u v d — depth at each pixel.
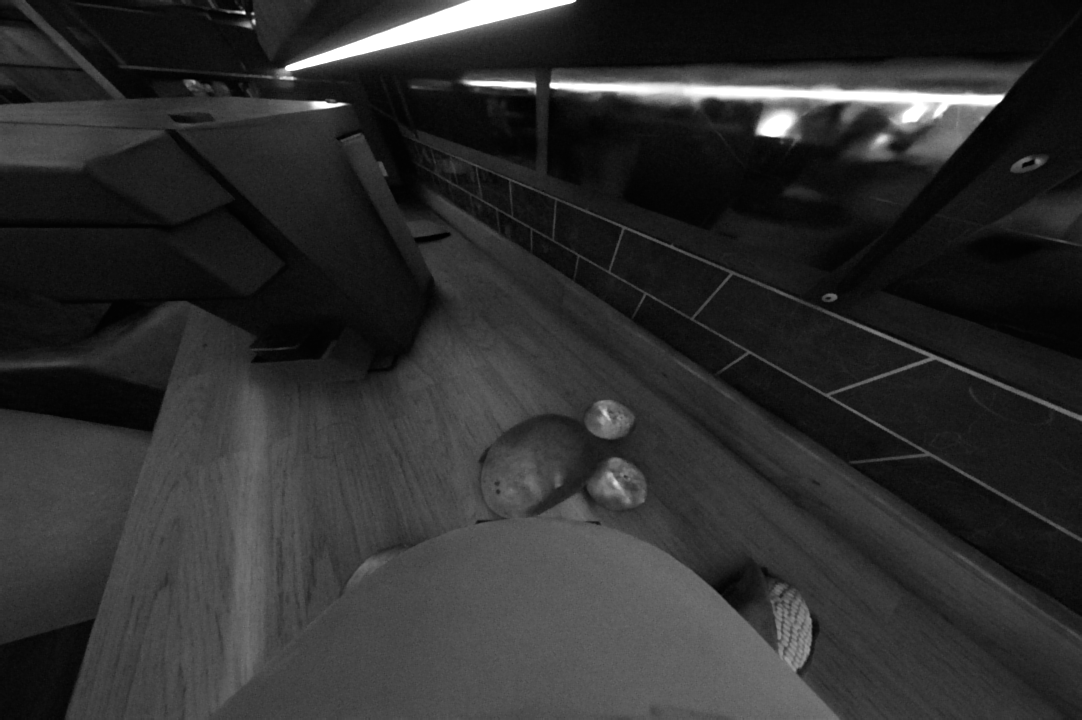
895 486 0.216
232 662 0.188
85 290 0.164
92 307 1.489
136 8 0.471
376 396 0.355
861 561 0.250
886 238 0.097
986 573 0.183
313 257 0.227
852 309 0.179
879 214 0.149
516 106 0.336
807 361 0.220
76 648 0.689
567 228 0.384
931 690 0.196
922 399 0.176
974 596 0.196
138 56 0.505
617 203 0.288
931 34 0.088
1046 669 0.184
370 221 0.328
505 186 0.462
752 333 0.245
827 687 0.194
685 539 0.256
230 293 0.179
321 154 0.251
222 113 0.194
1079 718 0.183
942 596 0.214
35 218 0.126
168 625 0.199
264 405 0.337
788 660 0.168
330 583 0.221
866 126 0.138
